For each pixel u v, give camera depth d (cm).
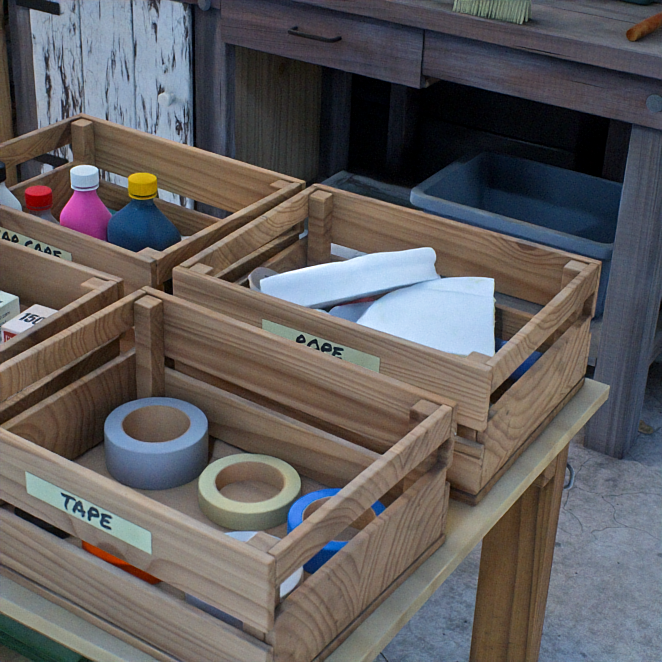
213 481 143.7
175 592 131.7
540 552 178.5
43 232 166.5
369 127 384.7
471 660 193.0
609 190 321.8
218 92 315.6
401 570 134.5
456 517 145.6
